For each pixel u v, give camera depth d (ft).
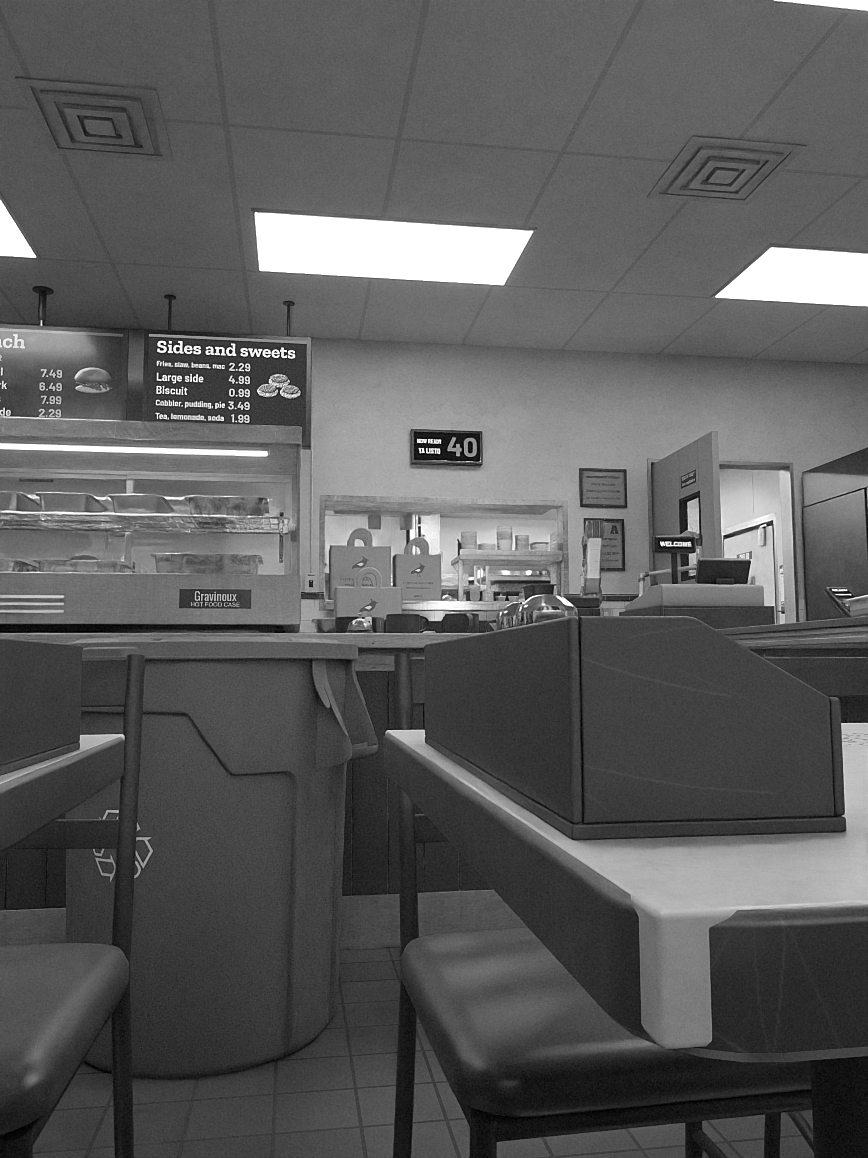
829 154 11.395
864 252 14.004
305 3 8.758
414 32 9.166
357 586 15.579
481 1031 2.675
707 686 0.982
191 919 6.031
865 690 4.697
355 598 15.555
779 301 15.880
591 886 0.791
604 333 17.501
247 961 6.132
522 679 1.174
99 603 8.516
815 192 12.311
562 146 11.191
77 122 10.524
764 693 0.990
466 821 1.335
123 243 13.693
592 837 0.951
